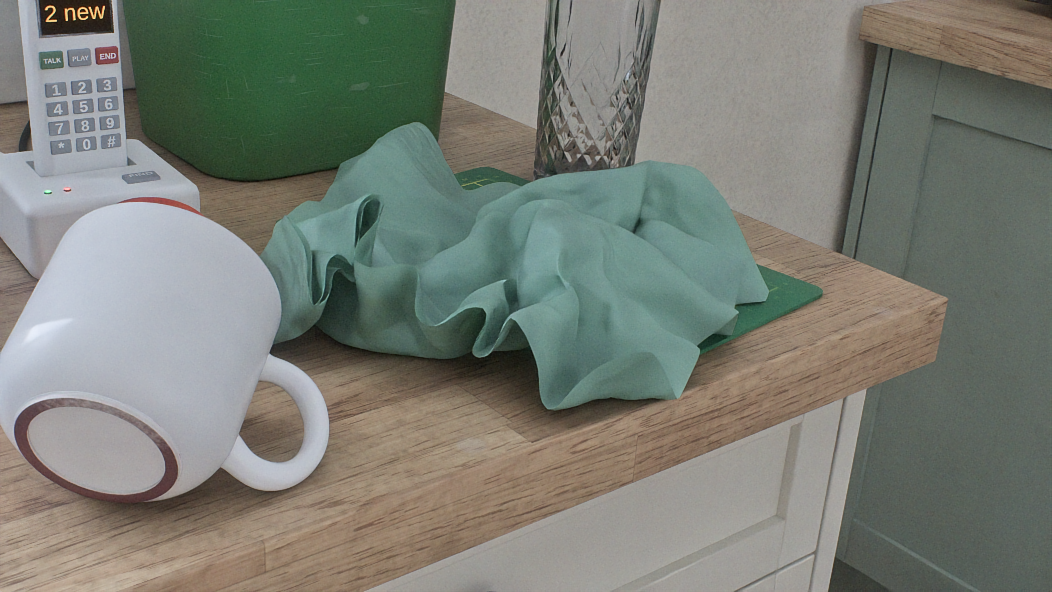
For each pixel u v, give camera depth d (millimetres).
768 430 724
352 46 824
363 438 540
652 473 601
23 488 491
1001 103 1454
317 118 830
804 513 782
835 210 1671
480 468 526
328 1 799
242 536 471
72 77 680
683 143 1439
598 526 670
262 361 493
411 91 868
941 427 1623
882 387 1683
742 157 1513
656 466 601
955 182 1531
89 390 433
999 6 1574
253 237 739
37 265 658
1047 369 1489
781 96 1518
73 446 455
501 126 974
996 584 1608
